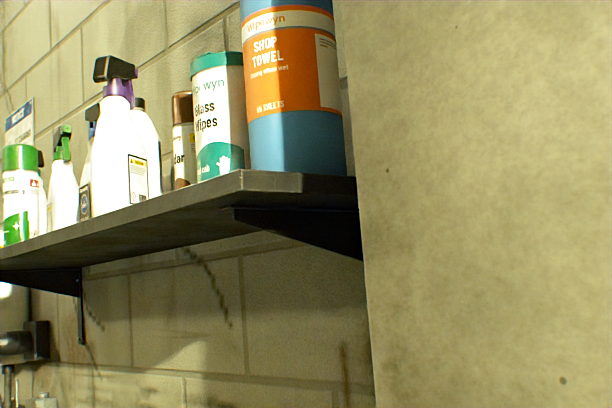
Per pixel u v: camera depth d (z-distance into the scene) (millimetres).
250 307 1077
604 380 405
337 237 835
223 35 1161
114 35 1501
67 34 1718
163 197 764
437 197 506
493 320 466
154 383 1313
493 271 467
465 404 481
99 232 906
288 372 999
